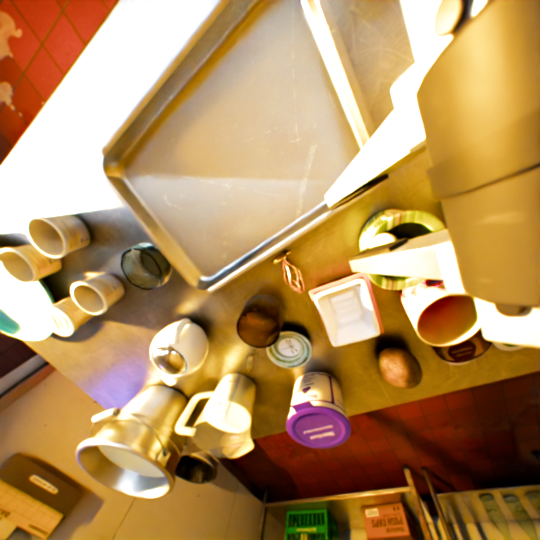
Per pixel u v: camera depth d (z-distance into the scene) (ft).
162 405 1.994
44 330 1.977
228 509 7.156
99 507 4.581
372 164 0.321
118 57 1.071
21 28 3.175
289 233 1.298
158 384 2.185
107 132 1.225
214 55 1.018
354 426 6.262
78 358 2.157
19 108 3.648
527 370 1.585
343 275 1.432
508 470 6.297
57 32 3.146
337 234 1.320
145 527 5.120
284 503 7.672
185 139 1.190
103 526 4.529
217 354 1.897
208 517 6.489
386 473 7.125
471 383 1.700
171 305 1.718
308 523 7.305
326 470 7.488
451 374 1.684
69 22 3.081
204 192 1.301
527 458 5.970
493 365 1.601
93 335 1.982
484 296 0.169
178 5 0.965
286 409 2.115
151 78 1.092
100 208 1.431
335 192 0.418
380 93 1.013
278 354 1.768
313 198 1.243
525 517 6.088
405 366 1.462
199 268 1.535
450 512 6.458
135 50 1.051
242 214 1.332
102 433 1.730
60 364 2.236
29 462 3.885
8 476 3.644
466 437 5.894
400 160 0.298
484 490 5.764
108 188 1.272
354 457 6.944
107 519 4.618
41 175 1.381
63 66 3.317
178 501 5.942
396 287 1.111
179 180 1.288
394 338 1.602
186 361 1.489
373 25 0.920
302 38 0.960
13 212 1.523
